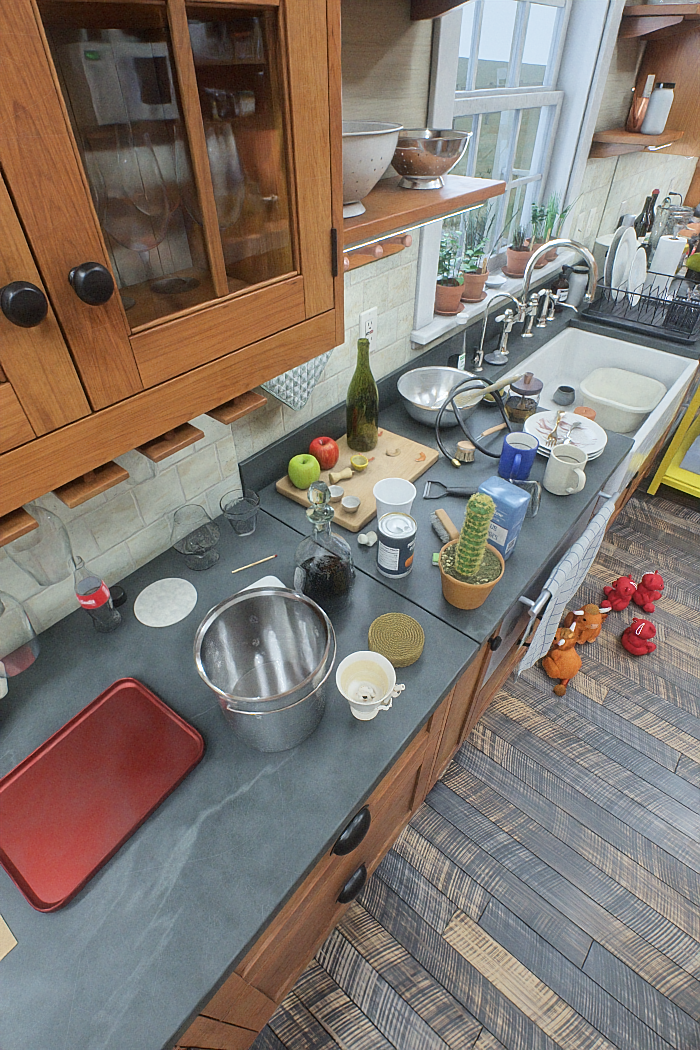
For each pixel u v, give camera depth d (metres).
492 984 1.246
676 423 2.823
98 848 0.676
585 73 1.639
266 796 0.729
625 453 1.342
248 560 1.073
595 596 2.149
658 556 2.313
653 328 1.941
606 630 2.021
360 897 1.386
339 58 0.530
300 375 1.092
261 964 0.822
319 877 0.867
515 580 1.022
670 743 1.683
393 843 1.385
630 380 1.949
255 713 0.644
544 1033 1.176
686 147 1.935
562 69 1.673
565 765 1.638
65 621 0.962
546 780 1.605
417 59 1.046
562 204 1.894
